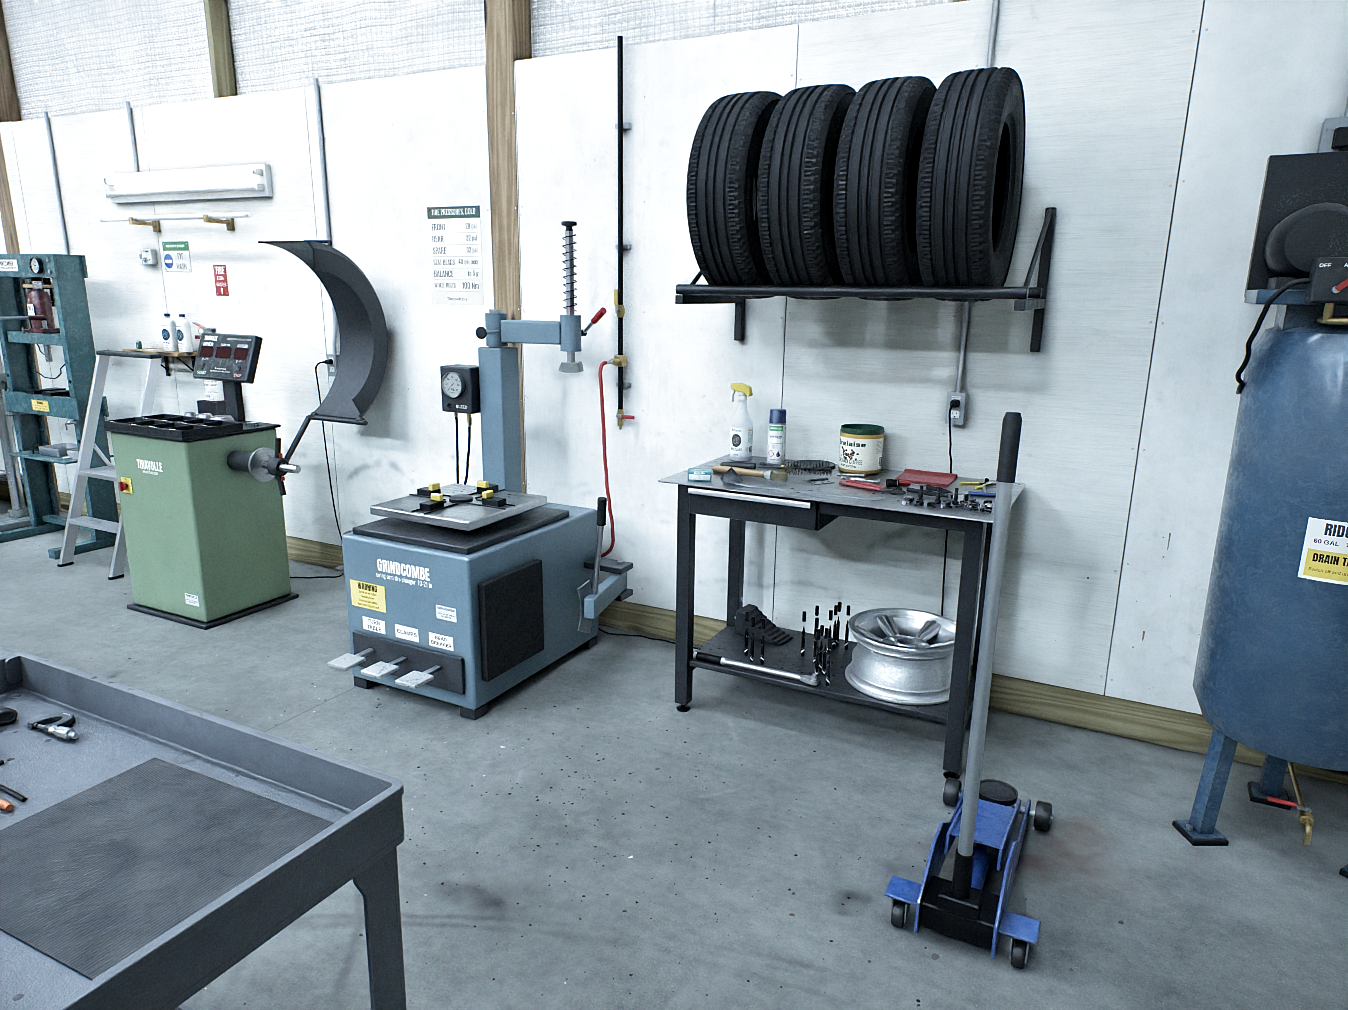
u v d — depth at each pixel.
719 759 2.928
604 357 3.766
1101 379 2.908
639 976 2.006
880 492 2.891
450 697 3.195
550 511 3.564
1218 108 2.623
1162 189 2.726
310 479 4.773
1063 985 1.999
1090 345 2.902
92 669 3.563
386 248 4.199
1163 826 2.598
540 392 3.957
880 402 3.258
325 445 4.462
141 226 4.985
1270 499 2.244
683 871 2.365
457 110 3.855
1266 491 2.252
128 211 5.010
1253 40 2.556
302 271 4.483
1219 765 2.478
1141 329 2.827
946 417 3.108
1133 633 3.021
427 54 4.019
